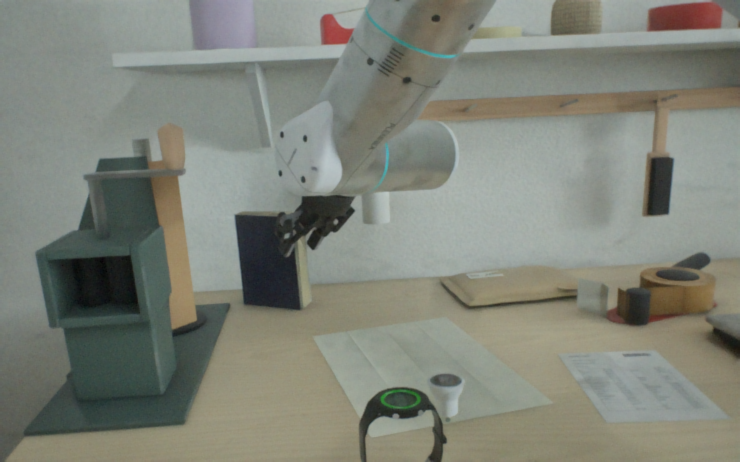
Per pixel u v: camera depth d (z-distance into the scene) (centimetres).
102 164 81.4
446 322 95.4
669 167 111.6
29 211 112.1
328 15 92.6
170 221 87.8
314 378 78.7
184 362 83.5
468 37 58.3
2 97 106.9
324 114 65.0
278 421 68.7
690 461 58.2
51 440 66.9
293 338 92.0
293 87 109.9
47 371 120.1
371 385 76.0
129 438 66.6
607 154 117.1
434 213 117.6
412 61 58.1
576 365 78.9
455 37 56.9
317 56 86.7
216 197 113.9
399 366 80.9
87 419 69.5
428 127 76.3
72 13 104.3
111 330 71.7
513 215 118.8
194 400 74.4
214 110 109.9
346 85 62.2
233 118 110.5
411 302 105.4
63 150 109.8
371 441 63.9
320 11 107.0
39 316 117.2
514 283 104.7
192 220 114.6
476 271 121.2
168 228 87.6
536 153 116.1
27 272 114.9
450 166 77.2
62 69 106.4
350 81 61.6
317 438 64.9
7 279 115.0
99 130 109.4
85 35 105.3
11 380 120.0
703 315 93.8
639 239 121.9
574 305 100.5
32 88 106.9
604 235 121.2
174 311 90.1
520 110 111.8
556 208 119.1
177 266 89.6
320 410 70.7
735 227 122.7
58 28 104.7
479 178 116.5
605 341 86.0
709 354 80.5
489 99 110.9
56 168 110.5
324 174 66.9
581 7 94.6
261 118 101.0
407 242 118.7
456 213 117.9
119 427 68.3
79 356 72.2
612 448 60.8
